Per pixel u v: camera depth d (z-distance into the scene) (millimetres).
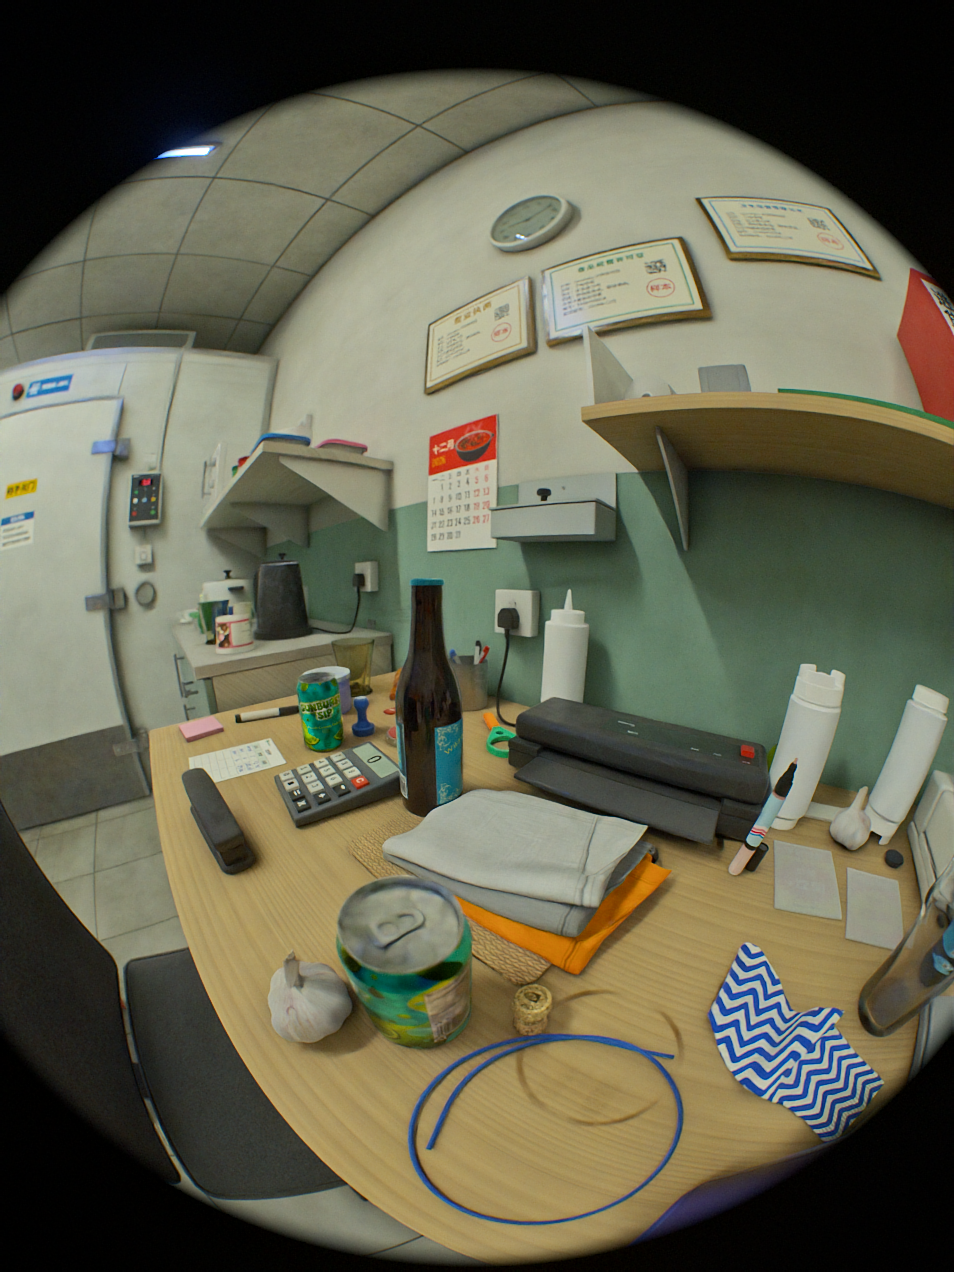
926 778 236
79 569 947
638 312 390
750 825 293
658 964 191
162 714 1442
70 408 630
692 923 222
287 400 1362
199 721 575
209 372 1174
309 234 760
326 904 254
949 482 116
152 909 739
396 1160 56
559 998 176
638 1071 109
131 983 240
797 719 293
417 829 325
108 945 510
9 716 698
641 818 324
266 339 1620
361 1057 127
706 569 471
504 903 235
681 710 536
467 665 690
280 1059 110
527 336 541
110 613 1162
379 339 850
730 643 466
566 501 509
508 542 705
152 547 1269
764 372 312
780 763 313
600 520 502
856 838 223
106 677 1136
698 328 349
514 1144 71
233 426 1401
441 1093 108
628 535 544
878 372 166
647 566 534
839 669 351
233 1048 222
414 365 776
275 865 289
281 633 907
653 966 190
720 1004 135
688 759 349
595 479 553
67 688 972
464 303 624
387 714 689
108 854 879
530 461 632
